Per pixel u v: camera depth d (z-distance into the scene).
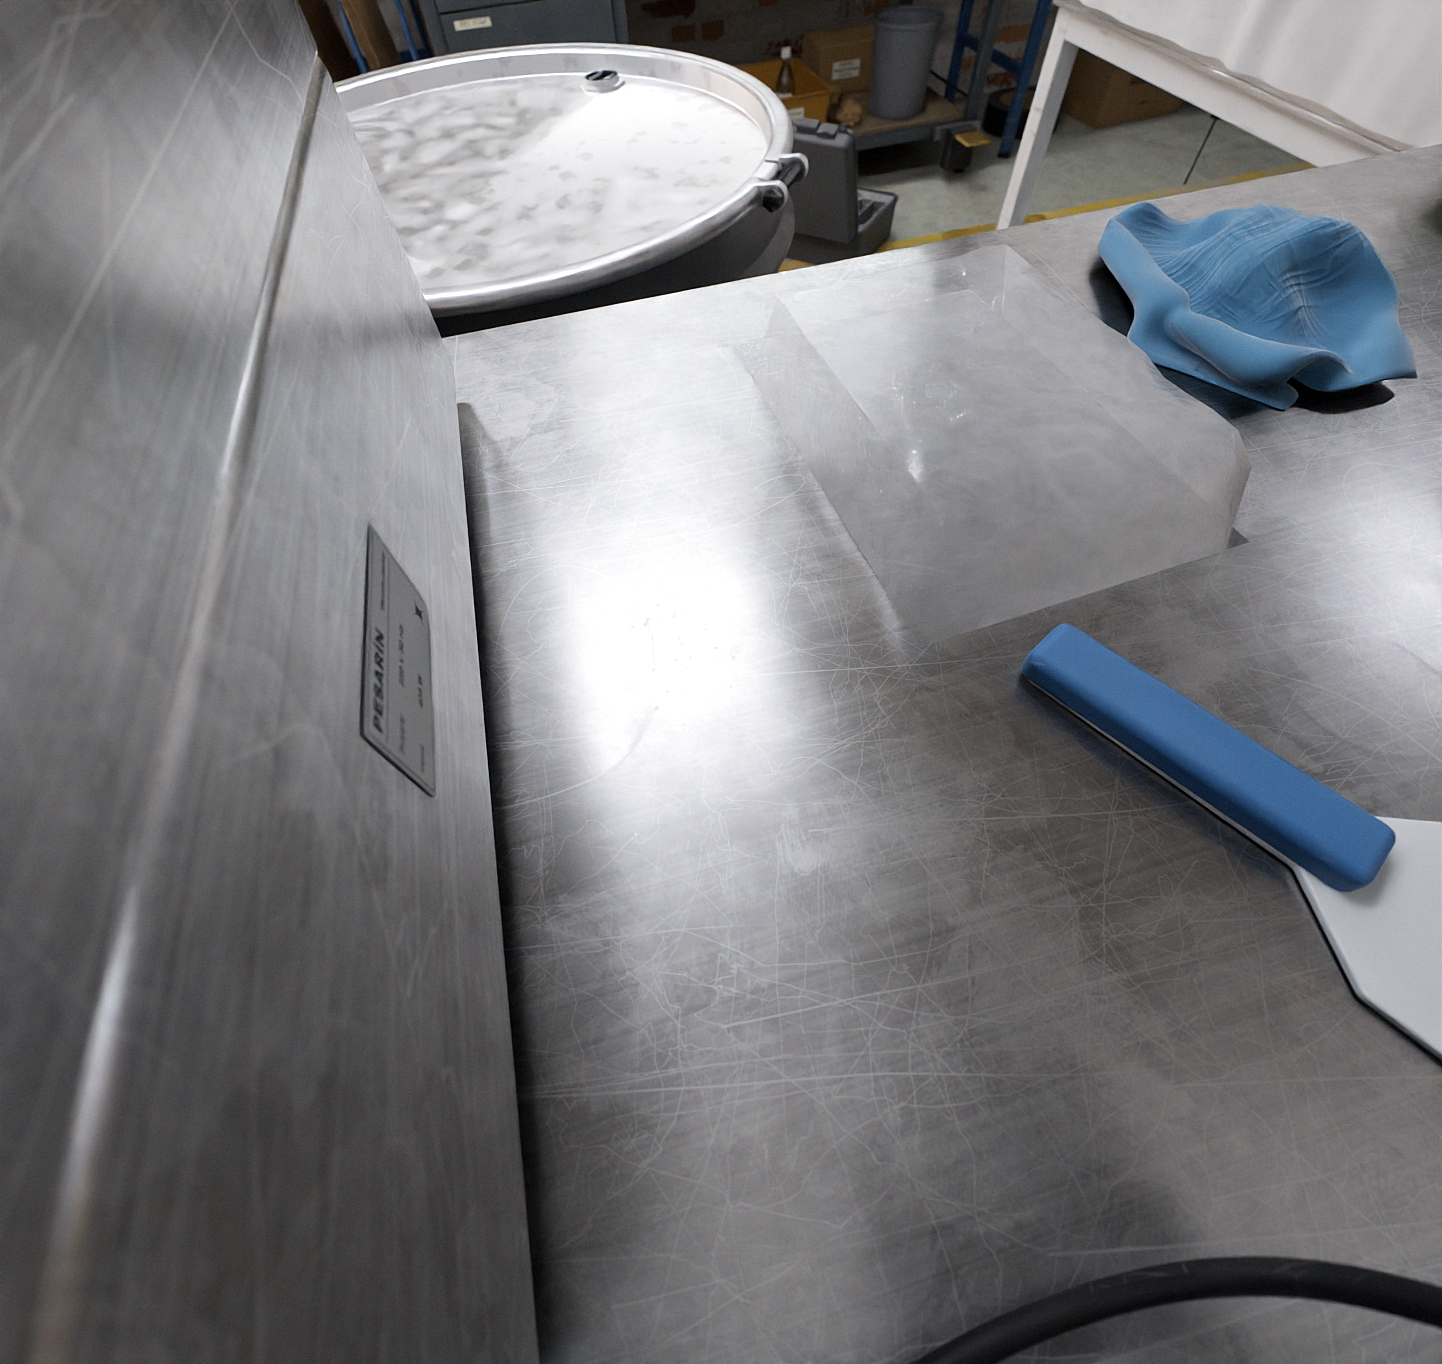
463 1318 0.124
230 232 0.145
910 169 2.565
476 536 0.331
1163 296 0.379
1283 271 0.375
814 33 2.512
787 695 0.270
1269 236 0.380
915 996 0.207
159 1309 0.067
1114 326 0.404
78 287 0.094
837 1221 0.178
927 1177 0.182
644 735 0.264
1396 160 0.507
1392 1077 0.190
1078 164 2.513
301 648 0.129
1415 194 0.476
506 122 0.759
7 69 0.091
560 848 0.240
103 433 0.091
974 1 2.686
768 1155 0.187
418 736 0.177
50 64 0.100
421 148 0.728
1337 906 0.212
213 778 0.095
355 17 1.818
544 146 0.713
